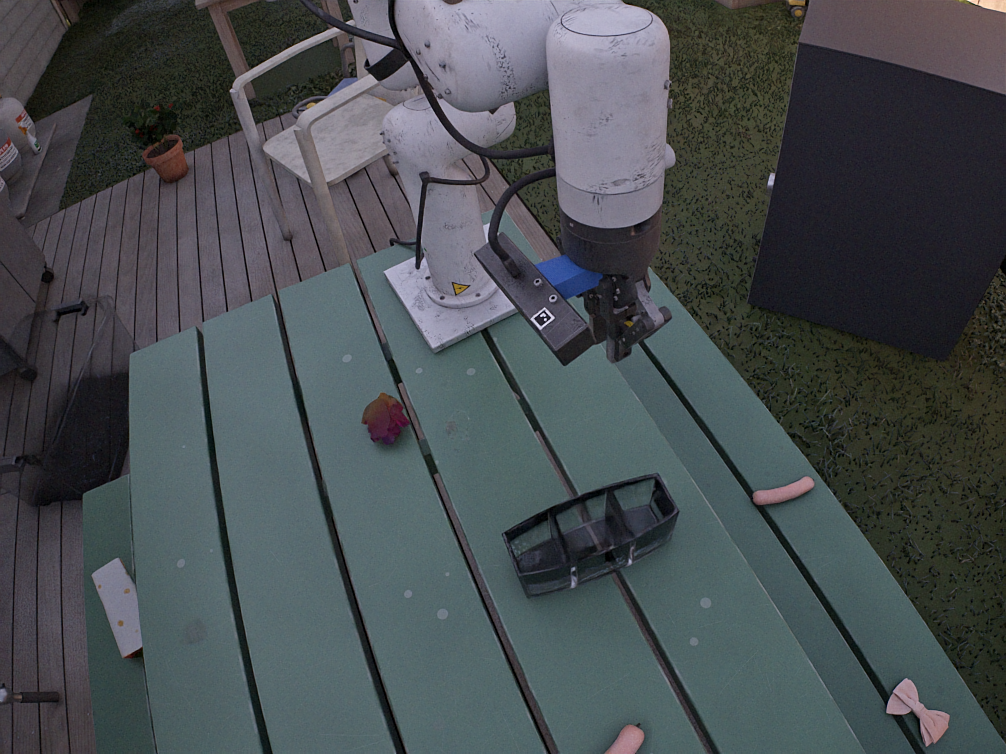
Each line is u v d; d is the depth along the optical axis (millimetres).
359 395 885
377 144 1862
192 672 662
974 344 1630
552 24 342
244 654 682
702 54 2862
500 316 931
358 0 631
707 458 1078
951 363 1619
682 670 612
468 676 636
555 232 2141
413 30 380
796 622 884
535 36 366
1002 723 1044
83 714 1295
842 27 1212
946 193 1246
